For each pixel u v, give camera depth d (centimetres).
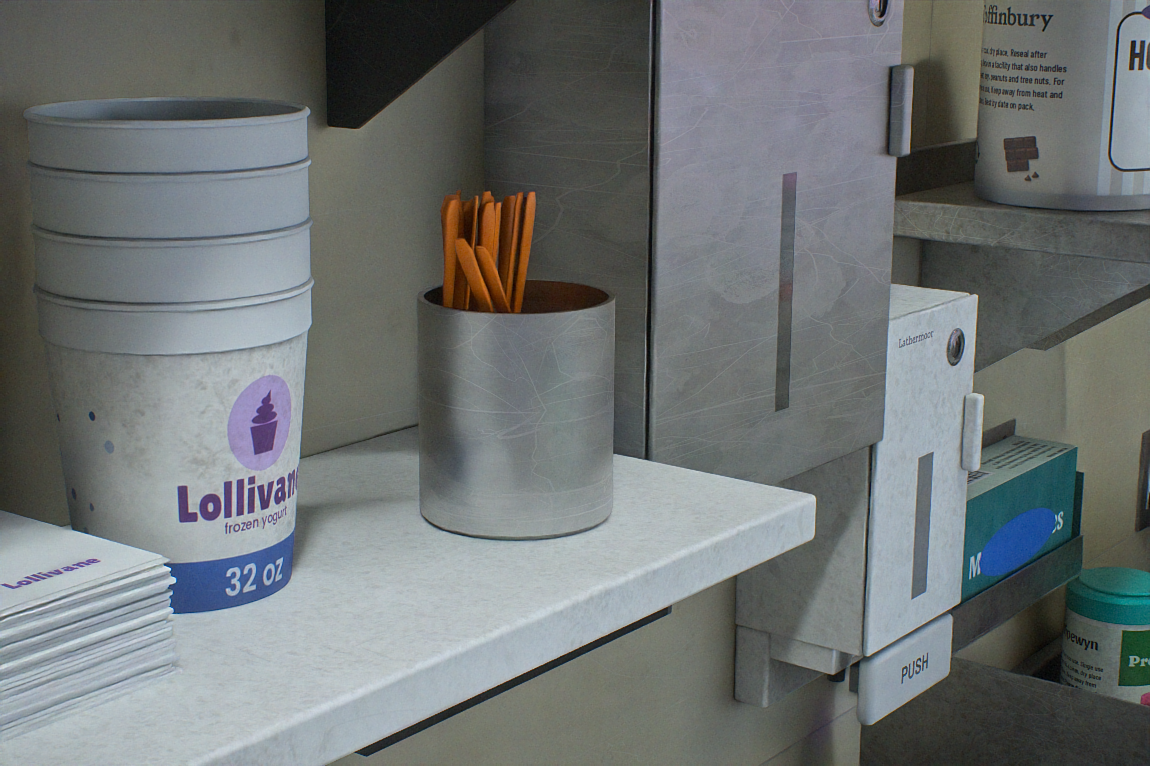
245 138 76.1
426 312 90.3
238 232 76.7
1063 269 153.5
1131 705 144.3
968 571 160.6
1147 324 205.9
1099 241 142.0
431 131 109.7
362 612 80.7
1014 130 147.2
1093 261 151.8
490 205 91.3
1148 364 207.9
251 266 77.4
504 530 90.2
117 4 90.7
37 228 78.3
